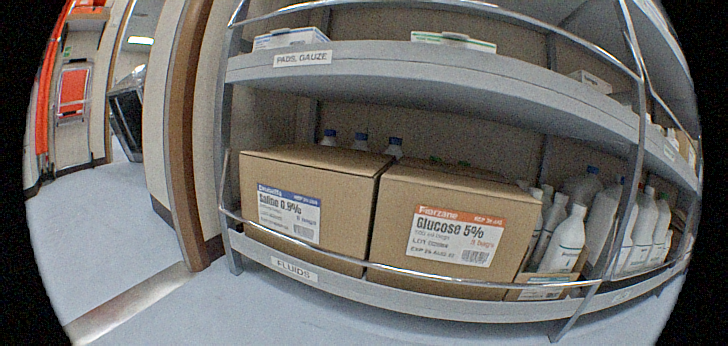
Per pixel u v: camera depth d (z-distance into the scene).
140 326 0.165
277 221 0.401
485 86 0.229
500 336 0.311
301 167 0.364
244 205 0.426
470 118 0.634
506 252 0.282
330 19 0.684
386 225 0.337
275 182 0.386
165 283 0.318
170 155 0.336
